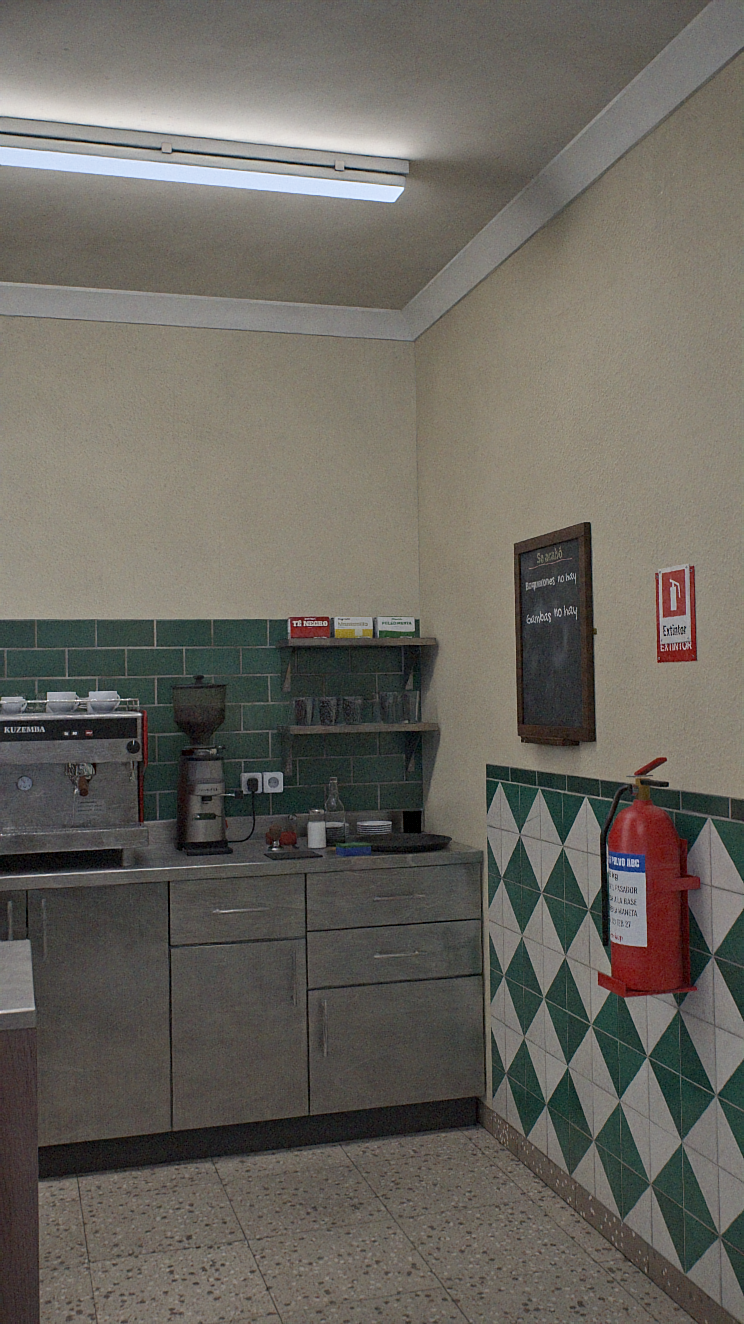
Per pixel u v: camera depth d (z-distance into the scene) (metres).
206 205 3.511
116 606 4.271
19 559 4.186
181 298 4.290
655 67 2.741
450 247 3.878
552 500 3.448
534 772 3.584
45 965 3.605
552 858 3.471
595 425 3.191
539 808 3.553
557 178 3.290
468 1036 3.959
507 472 3.758
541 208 3.437
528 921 3.637
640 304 2.957
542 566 3.484
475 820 4.048
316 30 2.592
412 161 3.243
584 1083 3.290
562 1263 3.047
